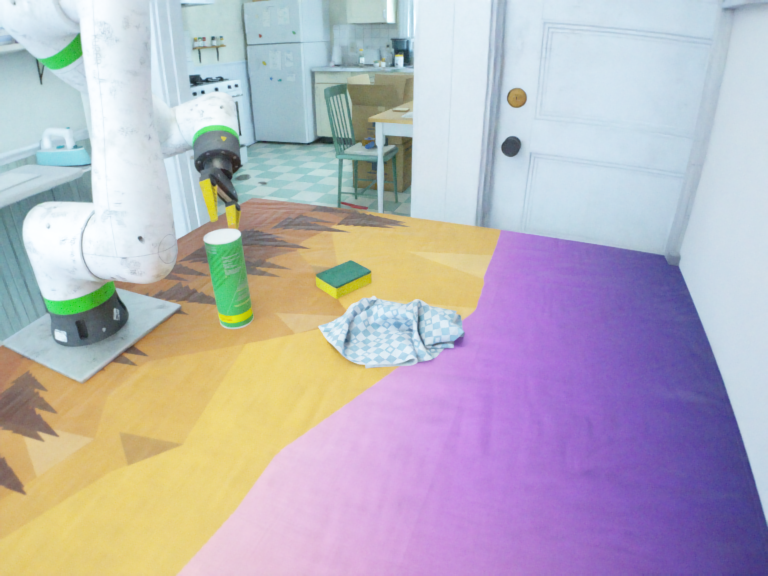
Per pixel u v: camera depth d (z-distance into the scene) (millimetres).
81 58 701
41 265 727
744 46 768
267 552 484
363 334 846
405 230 1289
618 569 451
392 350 797
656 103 1181
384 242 1218
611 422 649
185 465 588
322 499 548
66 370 738
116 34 575
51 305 771
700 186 1001
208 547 485
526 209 1456
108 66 588
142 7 591
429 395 712
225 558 474
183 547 483
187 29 4360
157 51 1568
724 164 855
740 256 728
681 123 1177
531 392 713
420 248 1184
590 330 858
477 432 643
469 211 1422
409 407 690
